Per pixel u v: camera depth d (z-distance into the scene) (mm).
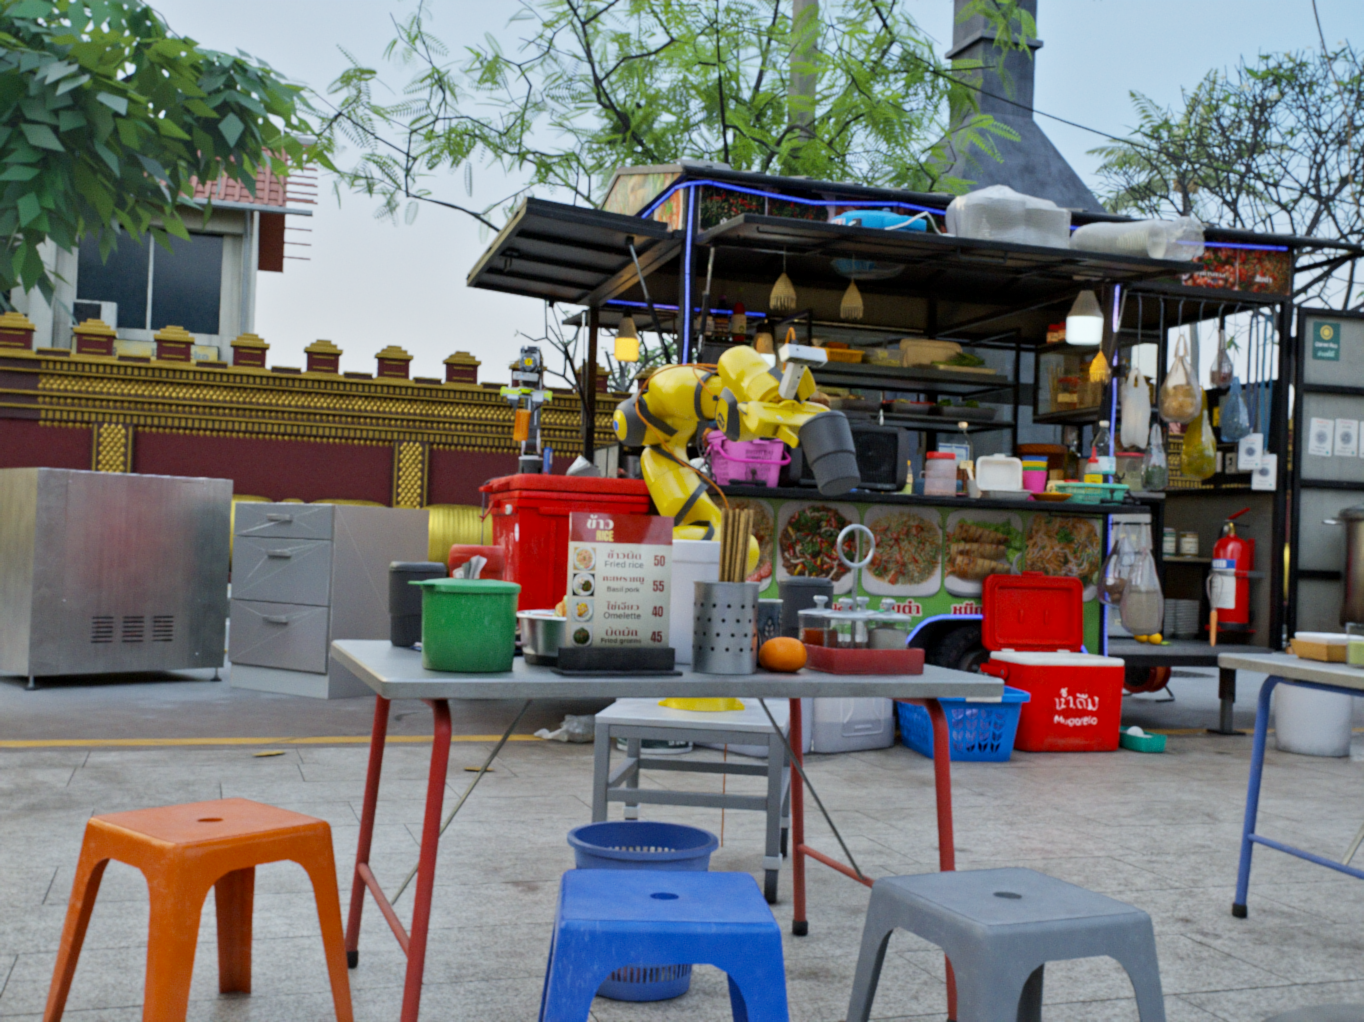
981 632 5310
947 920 1560
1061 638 5318
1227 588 5763
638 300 6554
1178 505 6340
